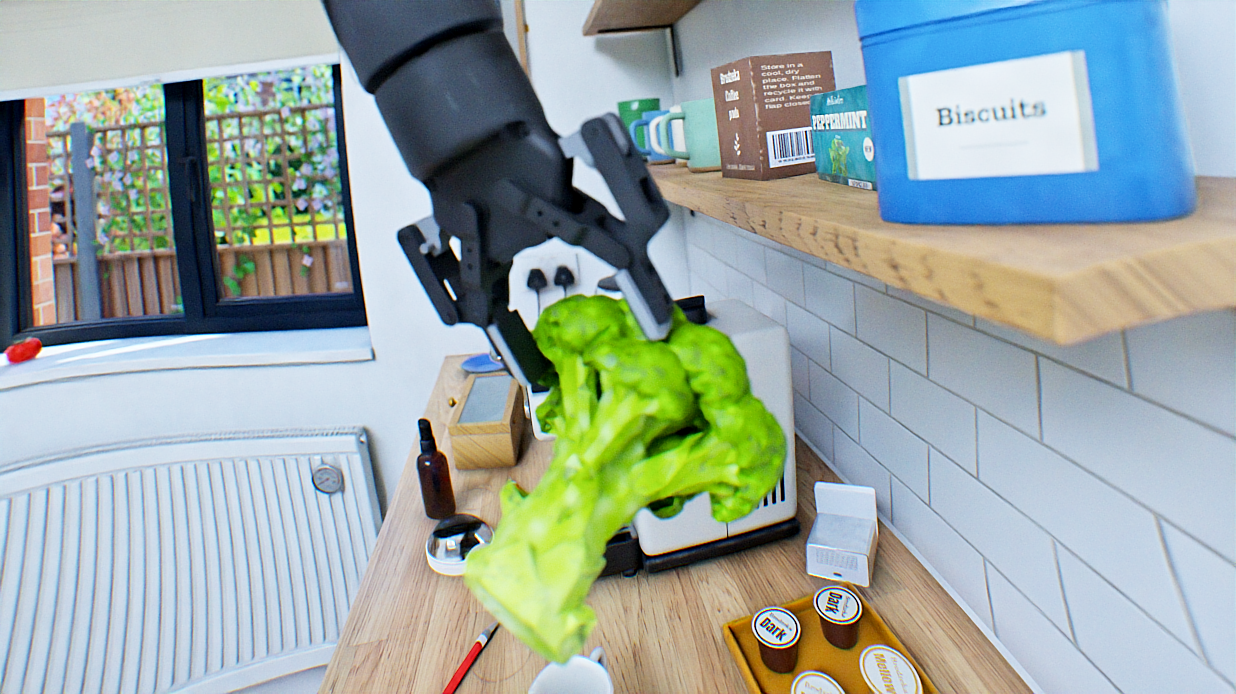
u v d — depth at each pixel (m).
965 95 0.257
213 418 1.347
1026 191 0.236
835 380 0.750
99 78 1.449
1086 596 0.372
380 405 1.411
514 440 0.895
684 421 0.290
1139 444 0.325
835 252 0.320
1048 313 0.168
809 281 0.823
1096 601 0.366
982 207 0.251
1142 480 0.326
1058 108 0.224
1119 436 0.336
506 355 0.297
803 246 0.361
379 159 1.463
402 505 0.762
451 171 0.295
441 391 1.203
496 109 0.272
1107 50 0.210
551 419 0.320
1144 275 0.169
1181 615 0.321
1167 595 0.325
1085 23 0.215
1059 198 0.224
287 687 1.302
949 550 0.505
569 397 0.289
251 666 1.219
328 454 1.293
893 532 0.595
